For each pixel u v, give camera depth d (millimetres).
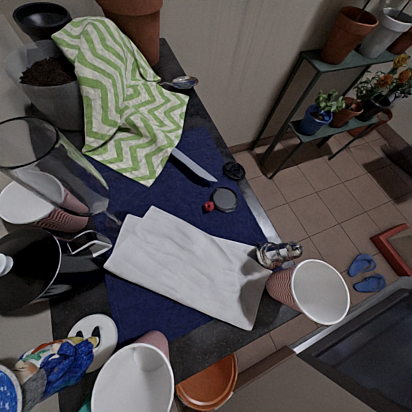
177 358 260
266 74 902
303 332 993
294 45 818
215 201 356
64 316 266
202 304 278
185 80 509
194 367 258
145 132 386
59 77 350
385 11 815
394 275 1180
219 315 276
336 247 1218
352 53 895
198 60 719
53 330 258
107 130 368
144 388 212
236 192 377
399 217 1371
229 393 669
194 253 315
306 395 639
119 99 377
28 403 138
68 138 395
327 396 604
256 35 717
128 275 277
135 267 284
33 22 429
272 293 283
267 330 285
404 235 1105
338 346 885
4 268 159
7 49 410
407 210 1406
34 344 229
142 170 372
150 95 459
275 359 881
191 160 380
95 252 258
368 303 1090
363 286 1113
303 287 284
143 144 398
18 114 365
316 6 705
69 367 176
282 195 1345
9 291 167
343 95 1278
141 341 196
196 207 355
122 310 273
